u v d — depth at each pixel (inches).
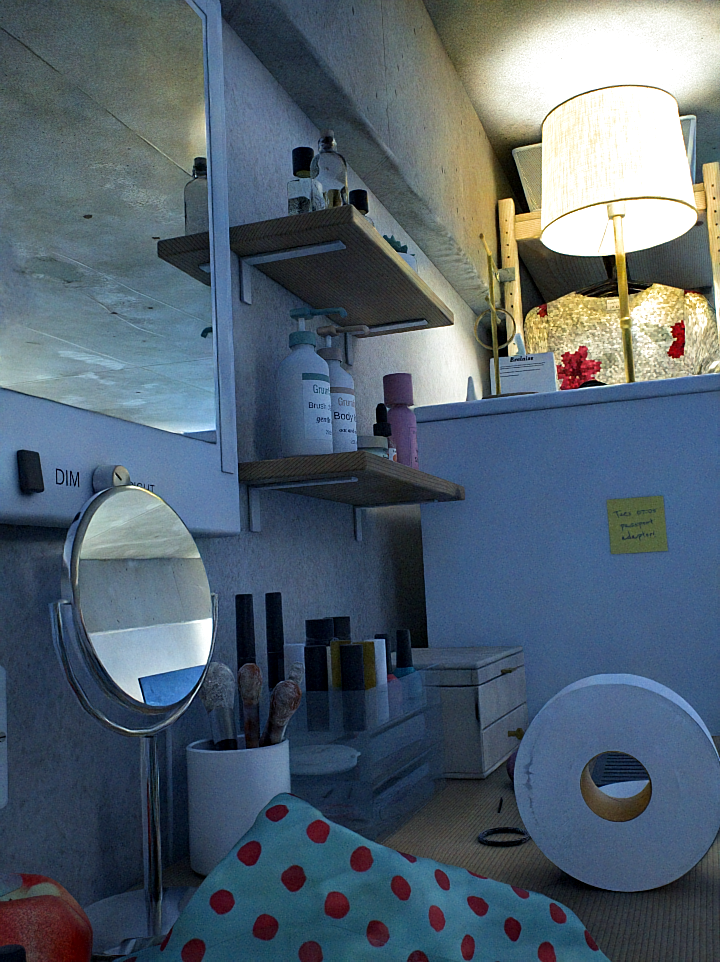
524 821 26.15
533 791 26.15
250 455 41.08
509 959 18.97
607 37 73.82
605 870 25.42
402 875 18.22
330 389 42.14
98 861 28.60
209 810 28.38
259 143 44.78
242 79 43.51
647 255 101.96
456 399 80.25
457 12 69.61
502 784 39.46
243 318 41.53
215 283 36.17
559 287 111.76
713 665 49.97
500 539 54.21
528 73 78.60
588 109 74.14
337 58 48.17
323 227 38.64
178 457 32.51
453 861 28.92
